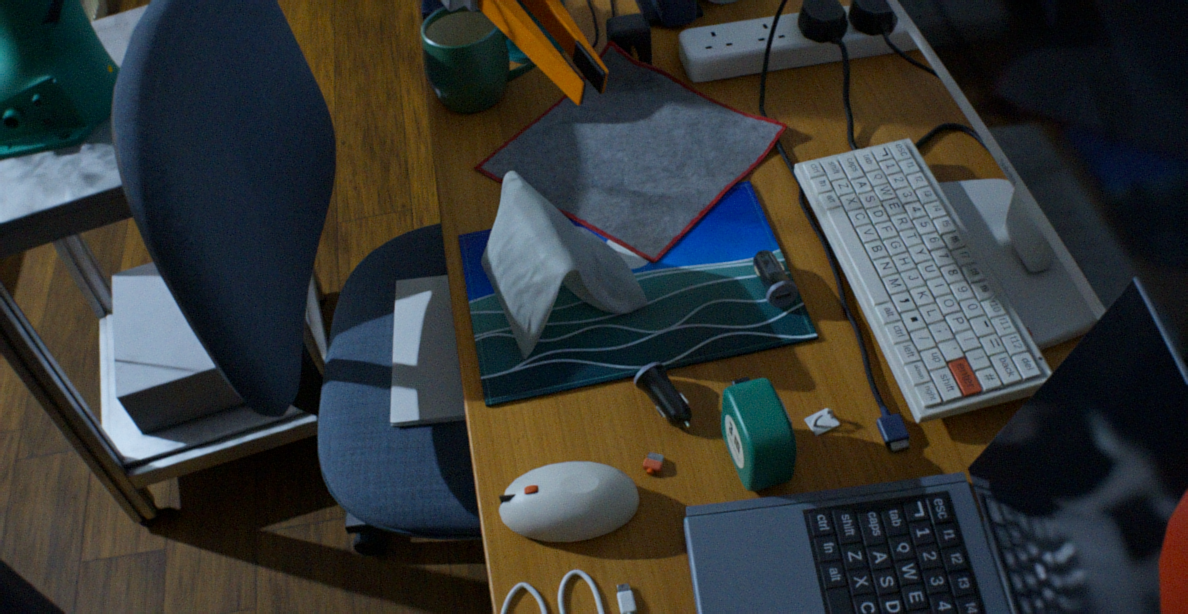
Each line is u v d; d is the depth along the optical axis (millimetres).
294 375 1012
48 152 1206
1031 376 775
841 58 1092
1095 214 686
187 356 1522
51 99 1183
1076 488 618
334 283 1945
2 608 1238
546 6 689
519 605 716
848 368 831
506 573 733
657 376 810
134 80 818
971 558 698
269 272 1005
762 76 1057
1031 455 666
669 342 857
